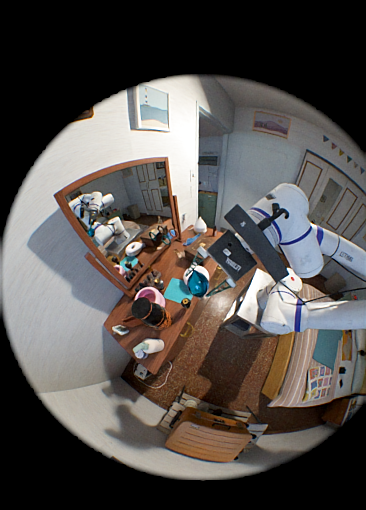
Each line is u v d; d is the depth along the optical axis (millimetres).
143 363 393
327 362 430
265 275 812
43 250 108
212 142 957
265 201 156
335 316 190
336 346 492
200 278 245
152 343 350
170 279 678
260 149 691
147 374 753
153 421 346
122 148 175
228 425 263
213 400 722
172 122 204
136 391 647
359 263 117
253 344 1105
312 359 509
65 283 232
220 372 930
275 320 367
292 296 409
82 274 312
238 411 548
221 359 1020
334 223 855
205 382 860
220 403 694
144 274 694
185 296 615
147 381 805
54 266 169
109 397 345
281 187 139
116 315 519
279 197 139
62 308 221
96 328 437
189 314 559
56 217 120
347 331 538
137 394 609
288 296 410
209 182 1680
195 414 357
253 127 459
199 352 1067
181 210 834
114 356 619
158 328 377
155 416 419
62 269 208
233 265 212
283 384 531
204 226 899
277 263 125
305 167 594
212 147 1044
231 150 864
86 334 362
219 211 1896
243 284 1586
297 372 502
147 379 820
